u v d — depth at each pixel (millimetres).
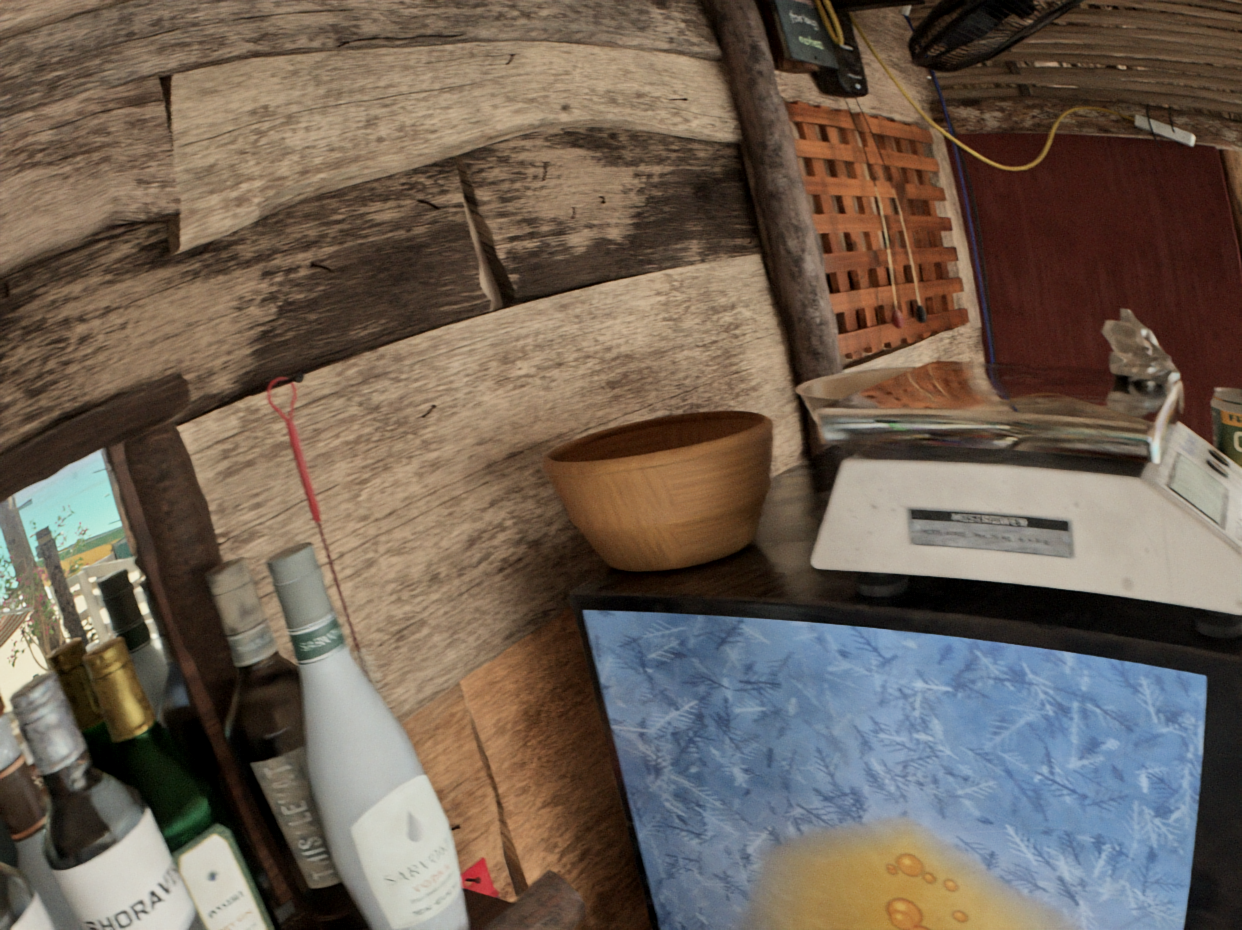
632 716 883
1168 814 654
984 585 699
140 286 578
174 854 643
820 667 748
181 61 460
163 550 635
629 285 989
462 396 858
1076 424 535
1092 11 1030
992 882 780
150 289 585
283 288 683
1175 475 576
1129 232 1395
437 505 872
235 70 512
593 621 839
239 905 694
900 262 1414
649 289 1016
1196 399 1560
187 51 455
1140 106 1143
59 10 320
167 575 646
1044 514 590
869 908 870
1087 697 639
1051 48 1163
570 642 1073
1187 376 1539
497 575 952
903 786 773
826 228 1223
